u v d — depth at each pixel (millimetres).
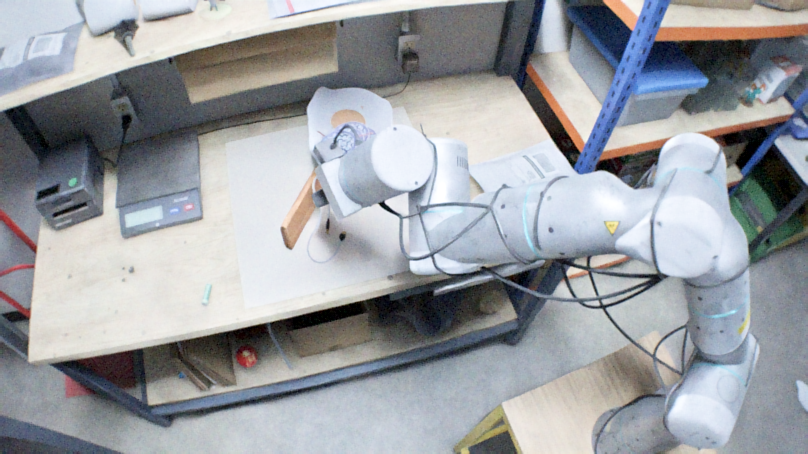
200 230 1141
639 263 2160
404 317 1703
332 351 1678
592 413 1011
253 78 1064
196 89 1034
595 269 603
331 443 1693
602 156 1286
